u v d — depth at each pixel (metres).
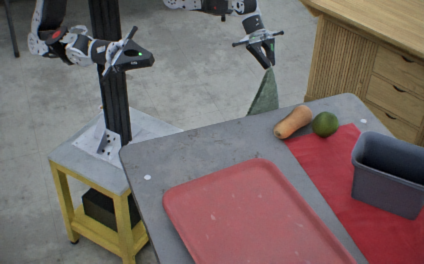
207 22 3.452
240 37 3.323
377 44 2.291
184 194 1.351
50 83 2.939
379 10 2.122
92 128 1.931
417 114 2.302
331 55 2.508
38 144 2.575
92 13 1.538
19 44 3.228
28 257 2.092
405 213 1.291
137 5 3.604
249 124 1.562
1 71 3.017
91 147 1.857
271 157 1.461
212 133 1.530
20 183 2.384
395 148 1.313
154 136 1.905
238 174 1.406
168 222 1.289
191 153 1.468
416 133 2.351
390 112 2.405
